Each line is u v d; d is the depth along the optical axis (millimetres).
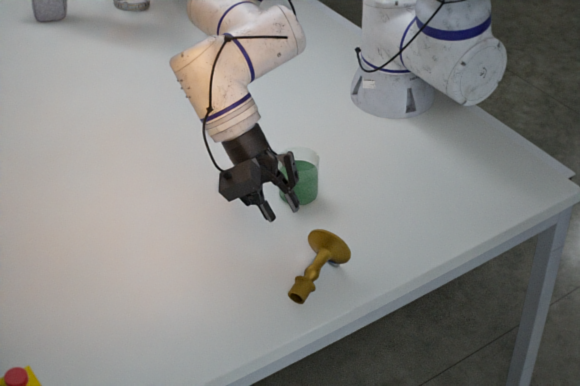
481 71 2003
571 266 3164
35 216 1958
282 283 1807
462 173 2070
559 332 2930
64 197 2006
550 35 4386
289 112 2251
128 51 2475
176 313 1745
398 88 2200
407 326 2959
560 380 2778
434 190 2024
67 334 1701
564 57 4231
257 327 1719
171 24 2586
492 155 2121
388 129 2198
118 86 2343
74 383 1612
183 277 1819
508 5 4613
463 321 2974
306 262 1852
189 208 1978
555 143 3713
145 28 2570
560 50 4279
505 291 3075
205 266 1843
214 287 1799
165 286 1800
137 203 1991
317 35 2535
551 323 2961
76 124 2217
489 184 2040
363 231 1923
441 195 2011
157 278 1817
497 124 2221
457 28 1919
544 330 2938
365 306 1772
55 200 1999
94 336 1699
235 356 1665
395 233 1918
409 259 1858
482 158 2112
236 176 1645
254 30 1690
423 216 1958
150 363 1651
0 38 2543
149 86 2342
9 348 1672
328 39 2518
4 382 1540
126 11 2648
